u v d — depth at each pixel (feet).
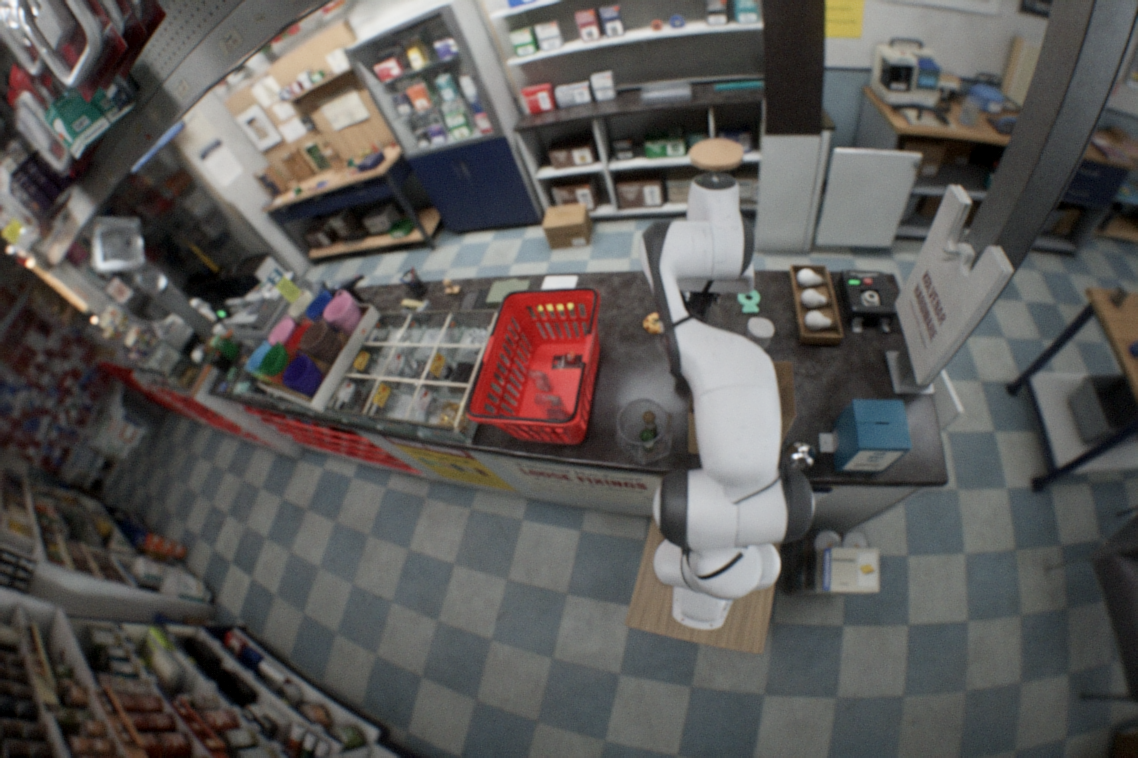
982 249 1.777
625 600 5.106
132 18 0.933
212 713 3.118
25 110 1.340
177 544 7.434
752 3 5.326
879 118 5.785
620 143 8.208
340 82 8.389
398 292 5.891
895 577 4.073
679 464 3.319
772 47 4.738
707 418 1.508
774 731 3.505
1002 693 2.518
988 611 3.237
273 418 6.502
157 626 4.381
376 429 4.478
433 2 6.728
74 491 9.359
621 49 7.024
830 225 6.814
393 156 9.362
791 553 4.578
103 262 4.381
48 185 2.120
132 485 9.930
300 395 4.630
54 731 1.243
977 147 5.974
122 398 10.227
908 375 2.882
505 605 5.479
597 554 5.602
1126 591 1.670
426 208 12.048
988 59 4.448
